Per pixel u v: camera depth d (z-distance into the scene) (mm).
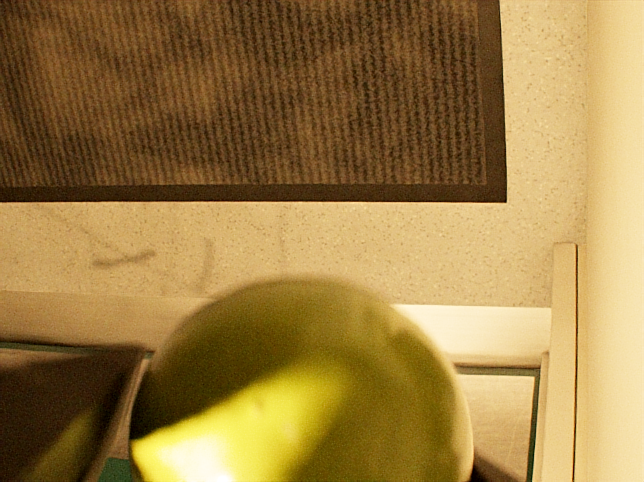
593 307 860
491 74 1097
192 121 1214
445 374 94
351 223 1250
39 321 1461
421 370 91
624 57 427
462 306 1280
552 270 1221
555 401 928
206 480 84
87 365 96
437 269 1258
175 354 92
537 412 1215
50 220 1357
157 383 92
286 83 1158
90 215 1336
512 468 1127
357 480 83
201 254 1328
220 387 86
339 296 94
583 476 836
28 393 80
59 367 91
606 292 611
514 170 1160
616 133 507
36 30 1191
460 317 1286
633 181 383
